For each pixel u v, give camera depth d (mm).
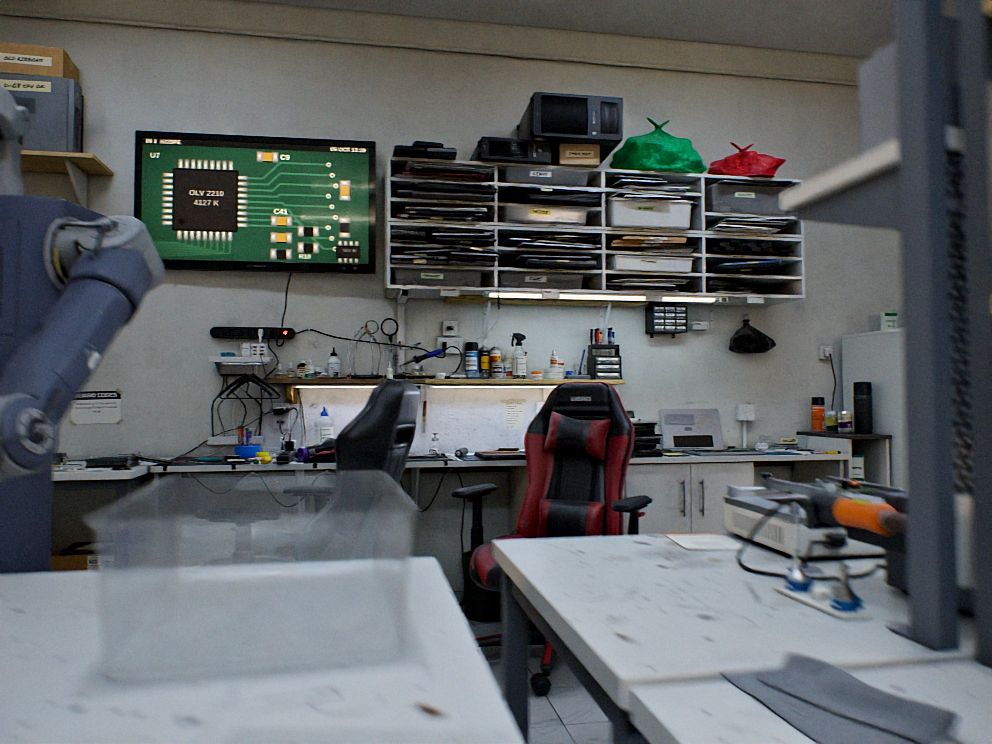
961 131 753
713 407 3983
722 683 649
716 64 4067
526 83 3866
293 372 3562
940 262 743
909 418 765
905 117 773
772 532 1184
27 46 3221
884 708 573
